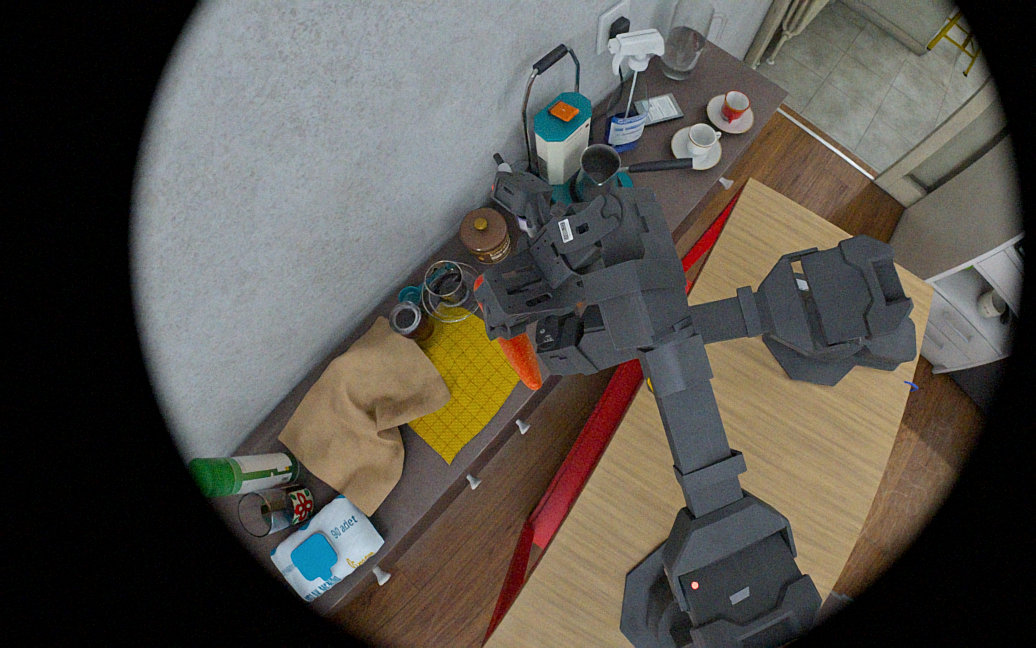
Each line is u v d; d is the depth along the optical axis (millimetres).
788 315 370
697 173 833
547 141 655
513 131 697
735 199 867
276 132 352
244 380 527
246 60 286
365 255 591
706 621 241
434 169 592
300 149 386
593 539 578
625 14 710
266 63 302
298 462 599
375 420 614
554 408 1380
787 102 1941
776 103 915
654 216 300
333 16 324
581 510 594
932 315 1268
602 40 710
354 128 427
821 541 576
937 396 1411
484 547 1204
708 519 268
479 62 517
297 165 395
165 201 292
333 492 587
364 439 620
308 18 307
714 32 1230
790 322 367
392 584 1141
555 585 551
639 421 647
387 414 601
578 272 339
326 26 325
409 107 473
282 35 298
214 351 445
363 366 613
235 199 357
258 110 323
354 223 526
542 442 1337
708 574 265
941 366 1410
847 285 354
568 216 316
